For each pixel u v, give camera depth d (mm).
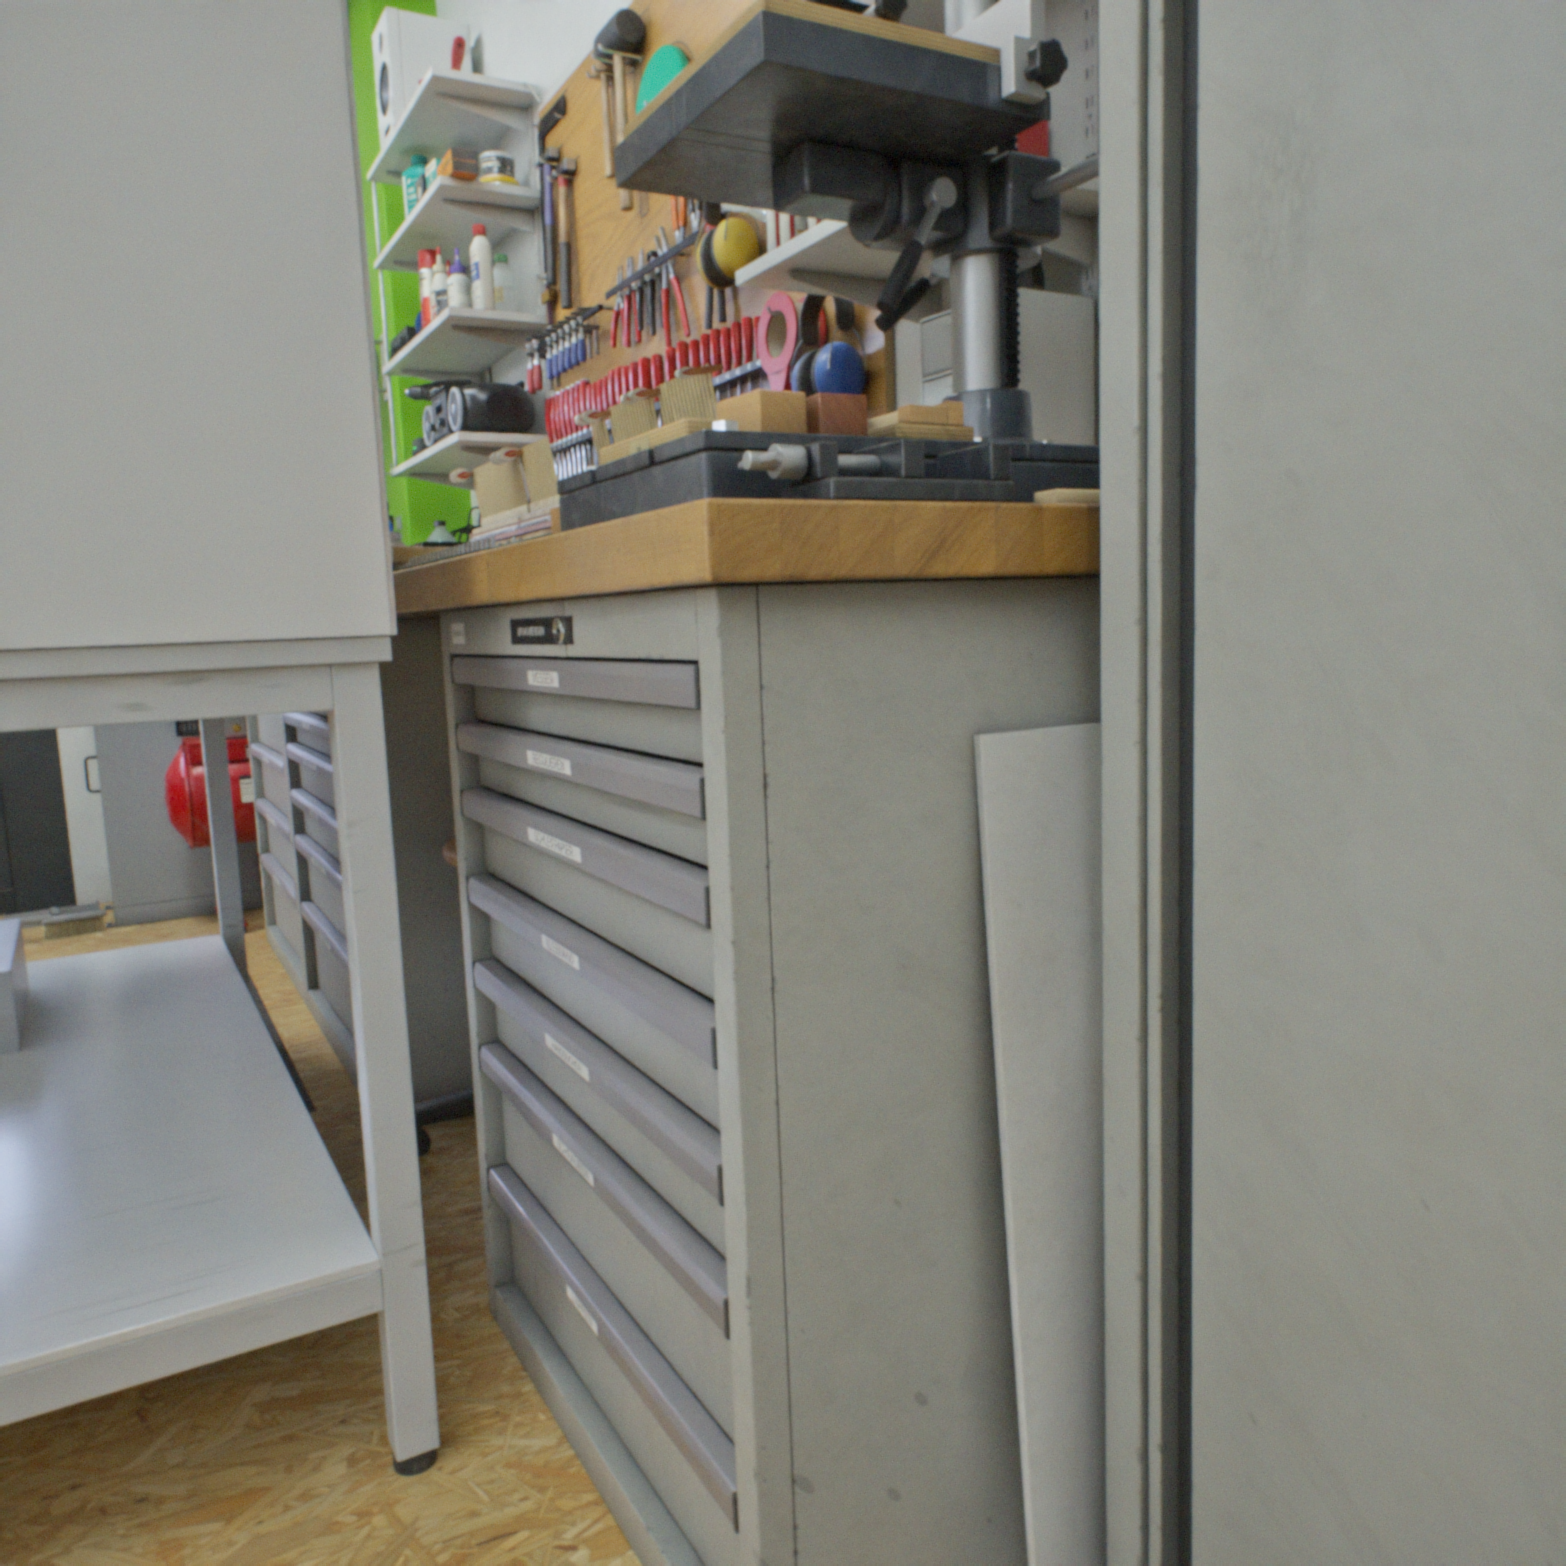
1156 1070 841
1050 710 925
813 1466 882
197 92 1005
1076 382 1453
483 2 3319
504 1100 1443
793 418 880
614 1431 1201
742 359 2177
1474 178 599
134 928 3594
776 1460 866
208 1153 1438
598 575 893
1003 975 899
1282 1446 777
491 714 1338
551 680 1077
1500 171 588
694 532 748
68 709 1013
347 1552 1123
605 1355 1202
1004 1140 905
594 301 2790
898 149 1006
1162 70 758
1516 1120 625
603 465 984
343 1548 1128
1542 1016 609
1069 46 1477
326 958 2596
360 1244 1210
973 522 830
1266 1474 791
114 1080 1690
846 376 1831
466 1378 1375
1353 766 687
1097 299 1459
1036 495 927
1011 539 847
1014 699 907
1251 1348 791
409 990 2160
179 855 3674
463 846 1406
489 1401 1332
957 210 1044
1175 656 810
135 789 3601
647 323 2499
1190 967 829
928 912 886
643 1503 1102
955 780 887
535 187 3090
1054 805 919
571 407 2876
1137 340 788
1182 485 796
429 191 2976
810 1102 852
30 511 974
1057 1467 931
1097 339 1481
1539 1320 625
